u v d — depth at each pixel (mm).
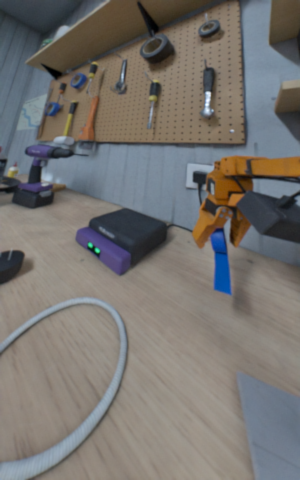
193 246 335
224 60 450
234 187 233
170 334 169
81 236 316
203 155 435
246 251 328
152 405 121
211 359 150
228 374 141
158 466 98
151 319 183
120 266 245
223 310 199
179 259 290
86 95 831
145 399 124
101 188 625
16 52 1456
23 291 208
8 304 190
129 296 210
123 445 104
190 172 438
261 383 131
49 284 221
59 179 811
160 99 546
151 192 503
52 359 144
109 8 598
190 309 198
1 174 494
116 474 94
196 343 162
